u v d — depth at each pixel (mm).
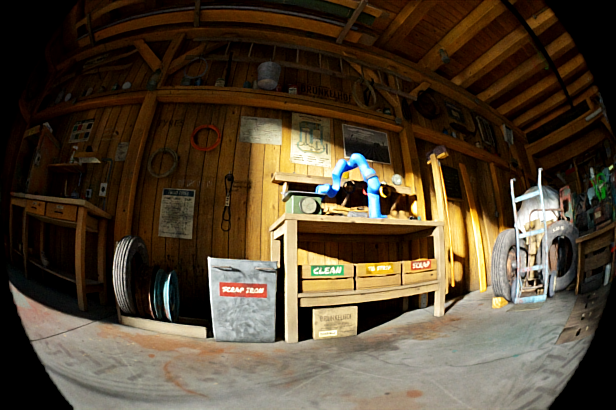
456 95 3638
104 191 1697
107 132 1951
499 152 4012
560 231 1318
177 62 2245
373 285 1816
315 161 2602
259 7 2091
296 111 2662
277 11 2171
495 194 3571
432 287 1969
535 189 2364
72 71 1754
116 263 1234
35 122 1329
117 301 1265
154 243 1952
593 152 2803
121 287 1205
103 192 1692
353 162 2198
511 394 352
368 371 972
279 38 2747
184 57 2284
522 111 4129
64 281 1436
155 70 2024
